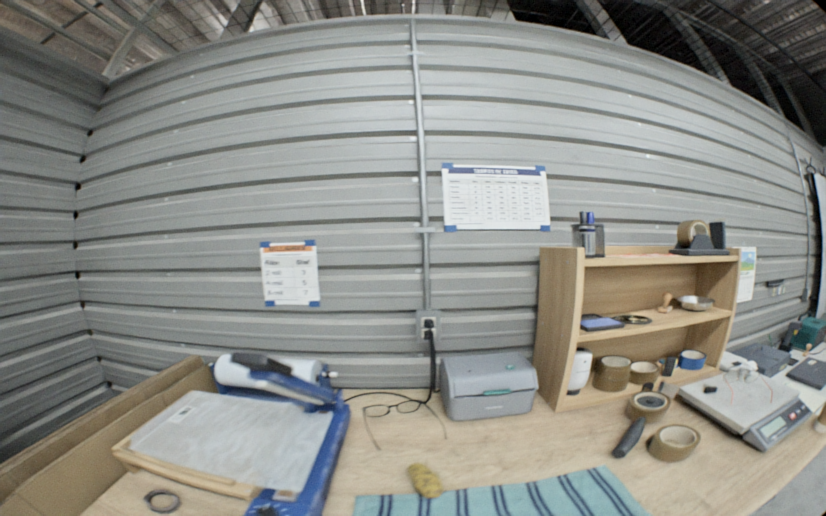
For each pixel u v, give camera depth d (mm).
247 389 748
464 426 592
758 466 163
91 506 131
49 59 320
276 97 746
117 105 731
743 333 828
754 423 266
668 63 717
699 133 750
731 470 200
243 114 765
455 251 792
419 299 803
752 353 720
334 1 1160
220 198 775
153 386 532
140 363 827
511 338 815
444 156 766
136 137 757
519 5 1120
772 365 565
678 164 780
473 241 789
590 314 749
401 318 827
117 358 826
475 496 343
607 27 720
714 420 383
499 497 333
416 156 766
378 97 757
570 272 601
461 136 781
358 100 764
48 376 549
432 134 776
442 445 519
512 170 768
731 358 688
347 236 787
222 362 677
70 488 135
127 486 235
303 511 255
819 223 776
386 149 766
